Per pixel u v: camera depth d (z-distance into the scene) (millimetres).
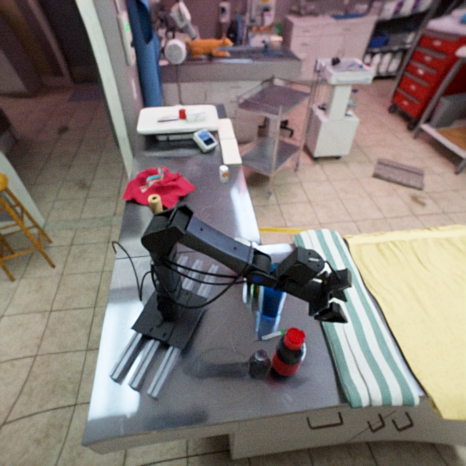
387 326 981
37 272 2262
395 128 3954
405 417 1088
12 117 4114
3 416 1624
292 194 2945
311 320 997
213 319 997
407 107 3891
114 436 763
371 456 1493
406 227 2627
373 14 4476
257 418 805
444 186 3055
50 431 1560
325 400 825
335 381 860
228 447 1499
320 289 706
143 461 1462
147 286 1087
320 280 731
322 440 1300
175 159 1684
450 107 3328
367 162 3356
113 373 845
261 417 802
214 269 1105
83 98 4607
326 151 3222
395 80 5202
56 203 2834
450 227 1295
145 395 831
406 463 1494
